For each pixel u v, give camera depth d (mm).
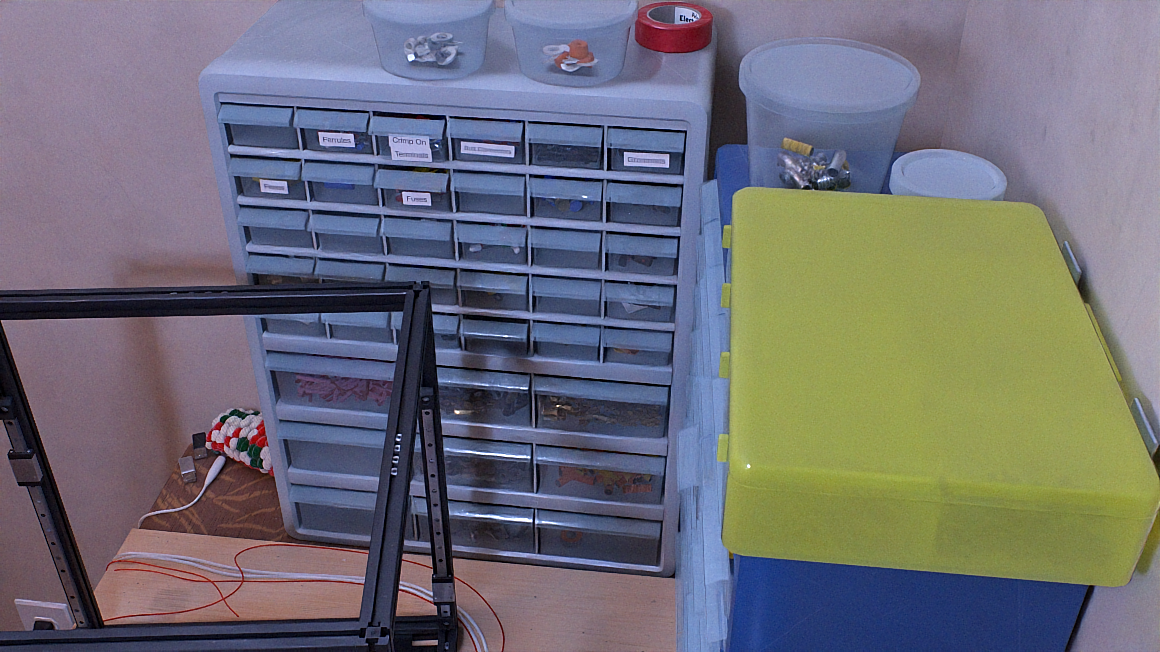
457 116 843
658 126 799
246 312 780
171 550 1059
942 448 456
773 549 470
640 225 847
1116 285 538
